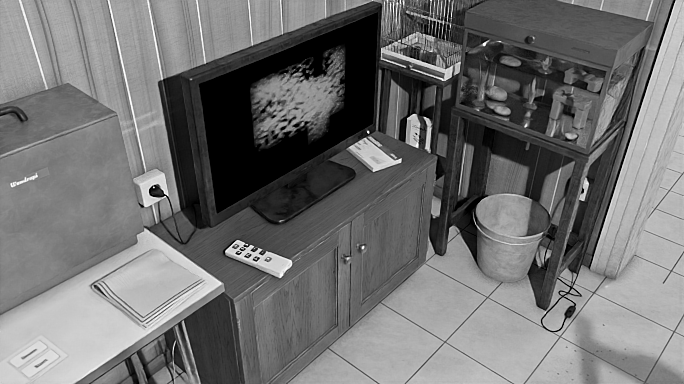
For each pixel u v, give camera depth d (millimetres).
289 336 1923
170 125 1779
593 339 2276
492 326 2321
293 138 1869
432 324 2326
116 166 1397
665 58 2030
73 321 1340
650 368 2172
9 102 1375
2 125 1290
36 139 1246
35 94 1408
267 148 1795
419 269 2575
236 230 1854
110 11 1507
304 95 1828
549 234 2575
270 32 1938
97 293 1407
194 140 1595
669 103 2089
